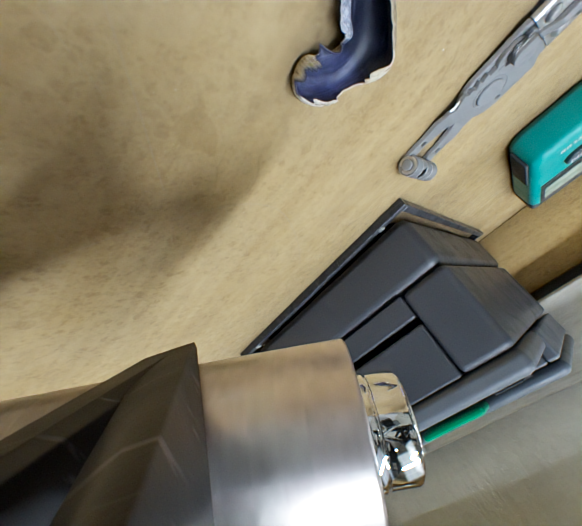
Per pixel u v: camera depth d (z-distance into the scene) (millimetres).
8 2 70
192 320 224
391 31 109
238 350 323
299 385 55
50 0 73
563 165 270
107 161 107
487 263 352
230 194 146
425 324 231
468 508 500
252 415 52
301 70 108
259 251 197
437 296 225
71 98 89
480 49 155
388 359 245
